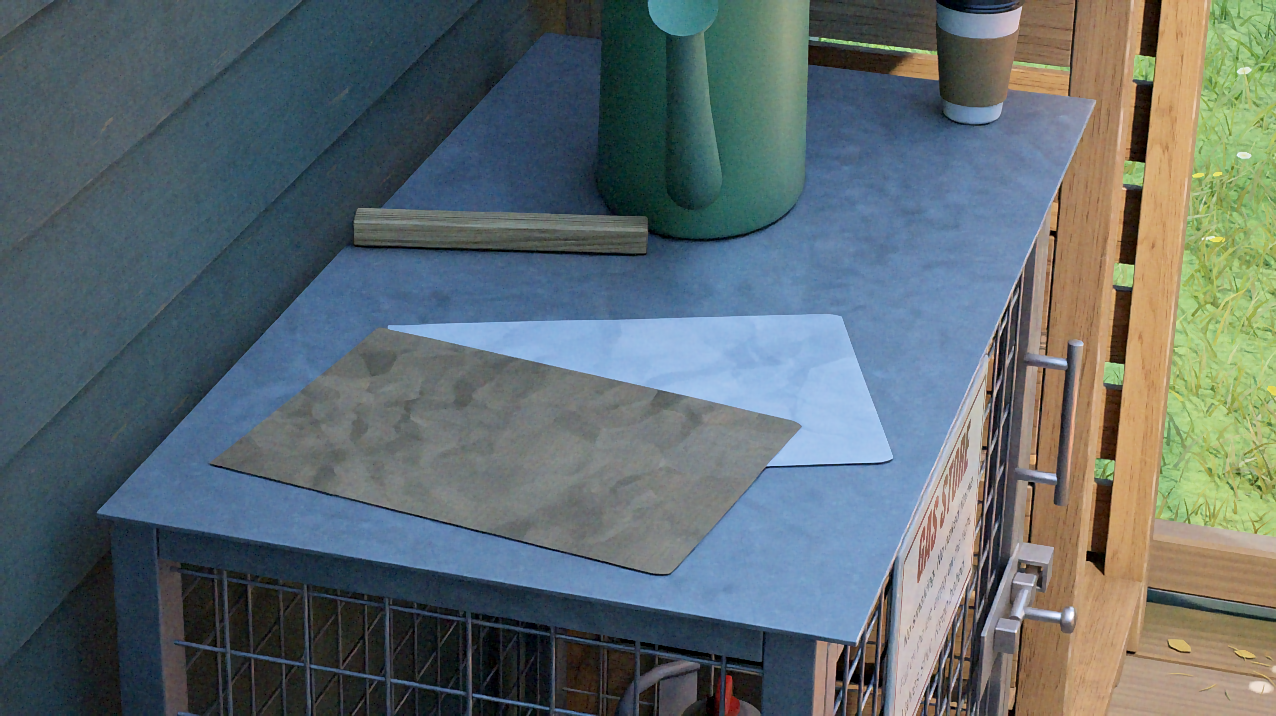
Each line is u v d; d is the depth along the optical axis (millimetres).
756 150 2095
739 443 1842
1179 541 3388
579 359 1940
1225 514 4301
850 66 3189
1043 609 2450
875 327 1994
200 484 1789
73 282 1765
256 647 2002
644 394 1895
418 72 2300
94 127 1757
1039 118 2325
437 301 2016
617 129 2115
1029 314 2374
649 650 1725
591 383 1907
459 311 2003
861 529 1756
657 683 2778
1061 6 2398
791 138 2128
